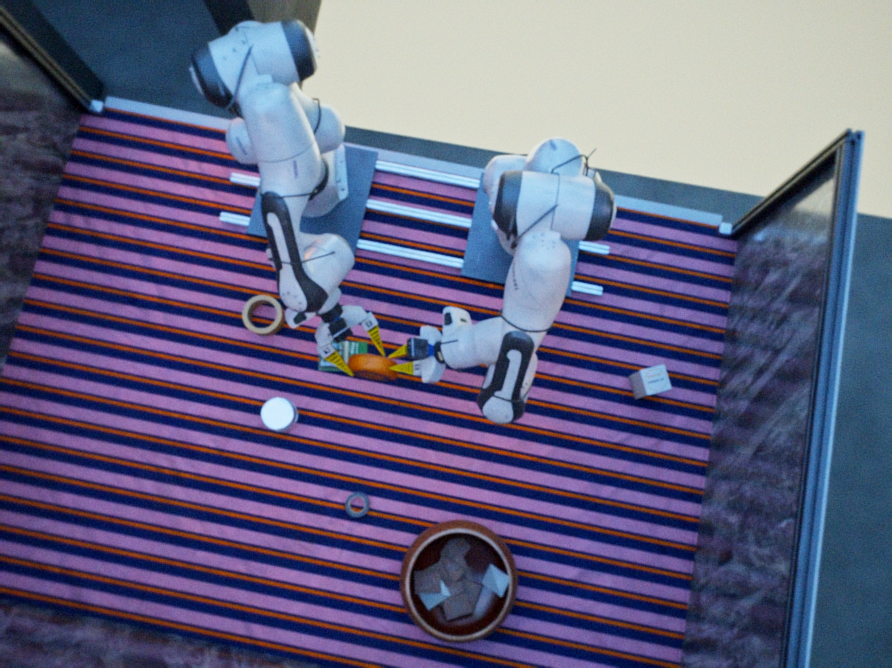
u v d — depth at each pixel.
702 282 1.915
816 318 1.403
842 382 2.769
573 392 1.859
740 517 1.570
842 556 2.657
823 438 1.267
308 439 1.828
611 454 1.834
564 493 1.815
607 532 1.800
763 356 1.617
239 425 1.831
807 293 1.462
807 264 1.488
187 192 1.936
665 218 1.944
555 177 1.232
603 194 1.221
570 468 1.826
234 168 1.949
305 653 1.740
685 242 1.933
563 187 1.216
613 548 1.794
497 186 1.238
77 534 1.780
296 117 1.225
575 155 1.278
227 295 1.889
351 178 1.922
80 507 1.791
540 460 1.828
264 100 1.192
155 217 1.922
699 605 1.700
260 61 1.212
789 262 1.578
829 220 1.365
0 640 1.472
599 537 1.798
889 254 2.860
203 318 1.877
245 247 1.912
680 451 1.838
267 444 1.824
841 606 2.627
